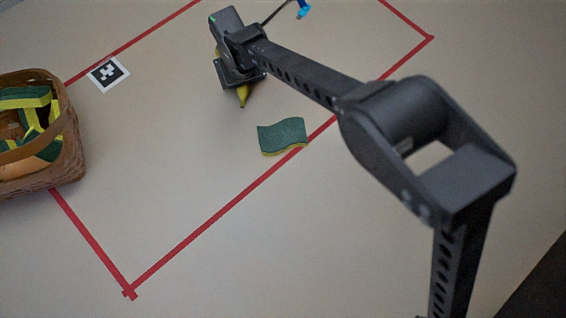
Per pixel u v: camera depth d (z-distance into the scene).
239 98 0.878
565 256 1.549
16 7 0.968
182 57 0.918
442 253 0.368
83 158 0.795
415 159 0.825
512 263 0.747
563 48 0.931
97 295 0.721
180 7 0.973
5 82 0.759
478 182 0.293
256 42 0.608
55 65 0.907
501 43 0.937
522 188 0.802
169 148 0.831
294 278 0.734
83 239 0.759
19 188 0.714
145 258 0.746
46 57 0.915
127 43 0.931
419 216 0.305
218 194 0.794
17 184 0.678
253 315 0.710
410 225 0.772
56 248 0.752
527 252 0.755
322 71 0.449
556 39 0.941
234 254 0.750
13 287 0.726
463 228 0.311
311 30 0.949
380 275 0.737
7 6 1.180
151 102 0.872
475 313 0.713
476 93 0.885
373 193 0.796
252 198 0.791
